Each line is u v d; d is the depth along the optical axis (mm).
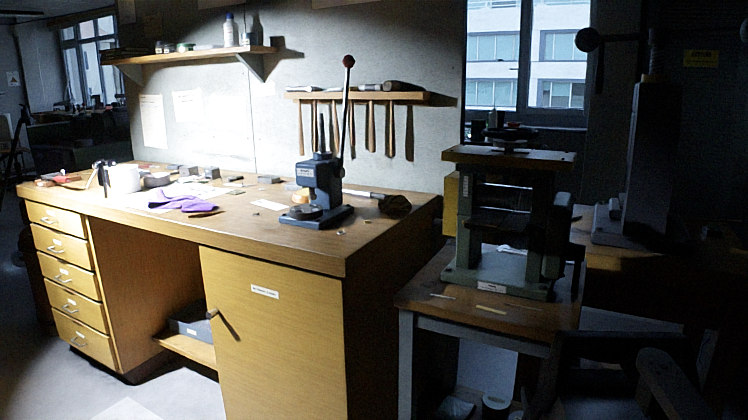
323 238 1154
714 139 2614
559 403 703
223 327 1345
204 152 2116
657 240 1238
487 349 2134
